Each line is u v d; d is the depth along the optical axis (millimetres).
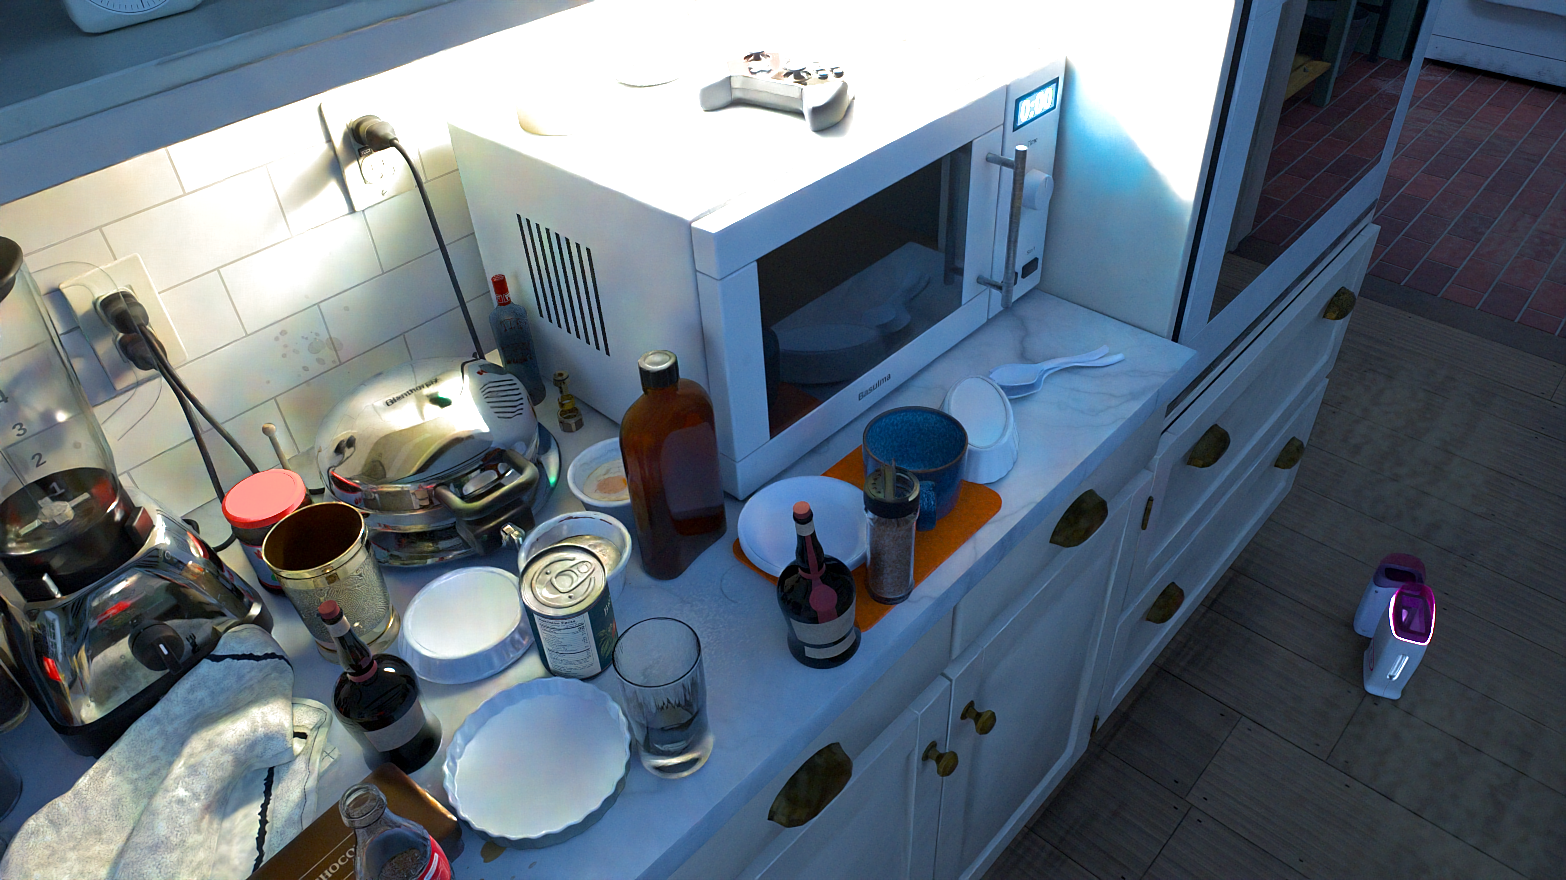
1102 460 1055
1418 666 1887
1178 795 1715
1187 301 1175
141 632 782
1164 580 1589
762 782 780
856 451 1037
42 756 799
